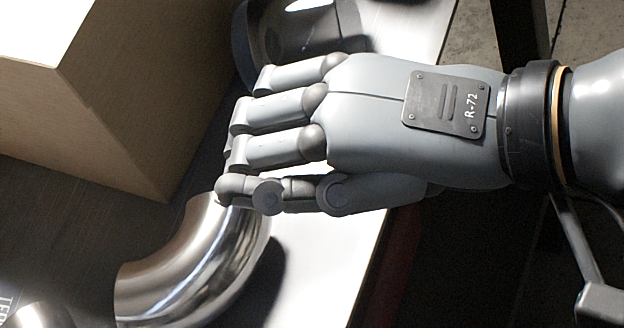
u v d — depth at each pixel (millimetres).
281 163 512
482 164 473
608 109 428
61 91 662
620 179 430
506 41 1132
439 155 476
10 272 826
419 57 757
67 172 842
